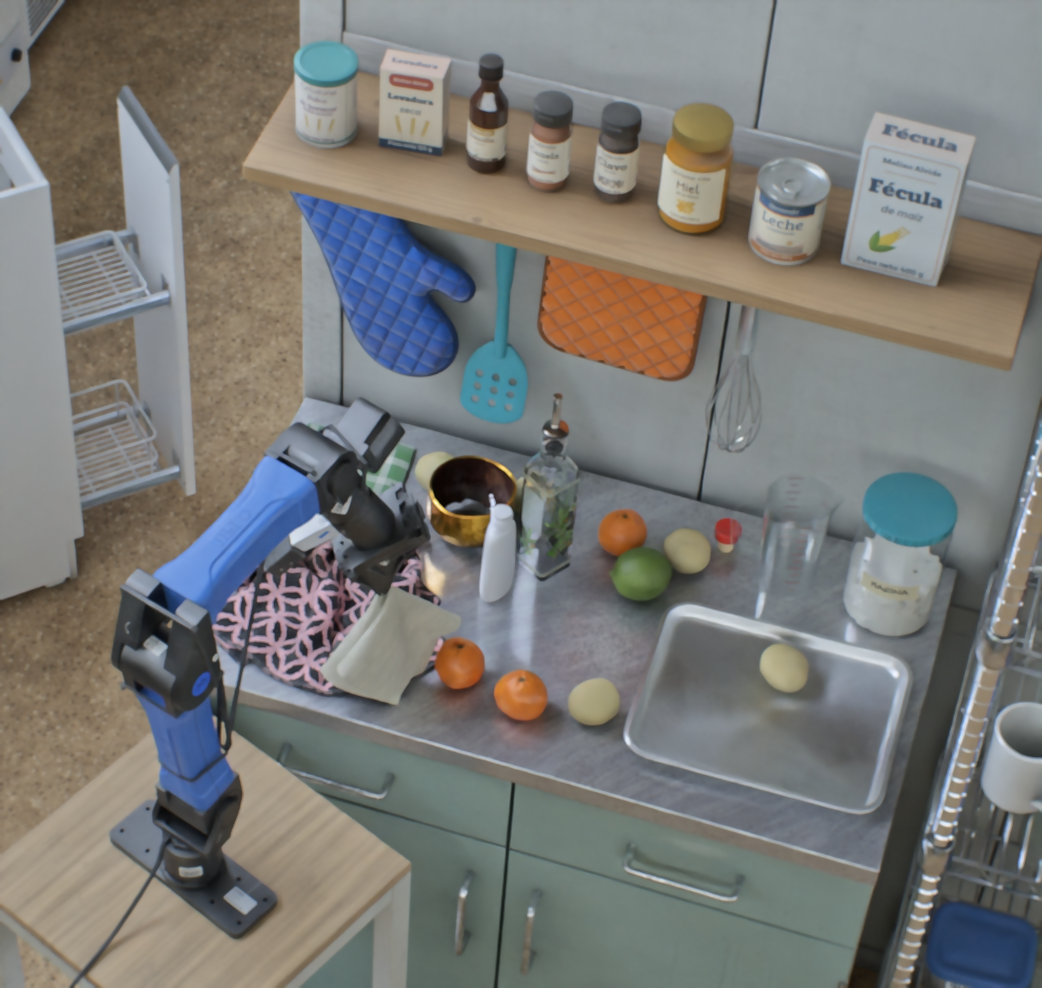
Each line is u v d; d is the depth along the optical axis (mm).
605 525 3087
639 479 3209
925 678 3003
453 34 2816
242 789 2762
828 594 3085
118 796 2897
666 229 2728
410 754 2957
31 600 4162
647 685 2959
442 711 2931
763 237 2687
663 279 2693
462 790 2975
